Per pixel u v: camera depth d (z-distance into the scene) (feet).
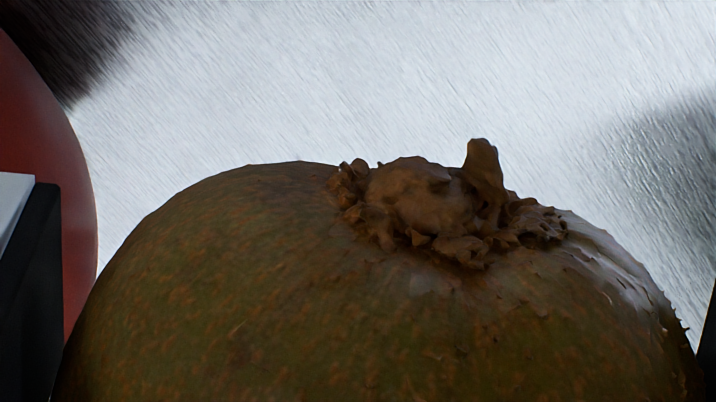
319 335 0.282
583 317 0.294
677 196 0.665
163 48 0.630
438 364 0.280
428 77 0.626
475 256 0.298
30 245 0.317
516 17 0.596
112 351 0.297
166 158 0.681
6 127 0.526
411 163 0.314
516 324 0.289
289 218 0.302
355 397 0.276
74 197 0.570
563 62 0.612
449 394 0.279
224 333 0.287
